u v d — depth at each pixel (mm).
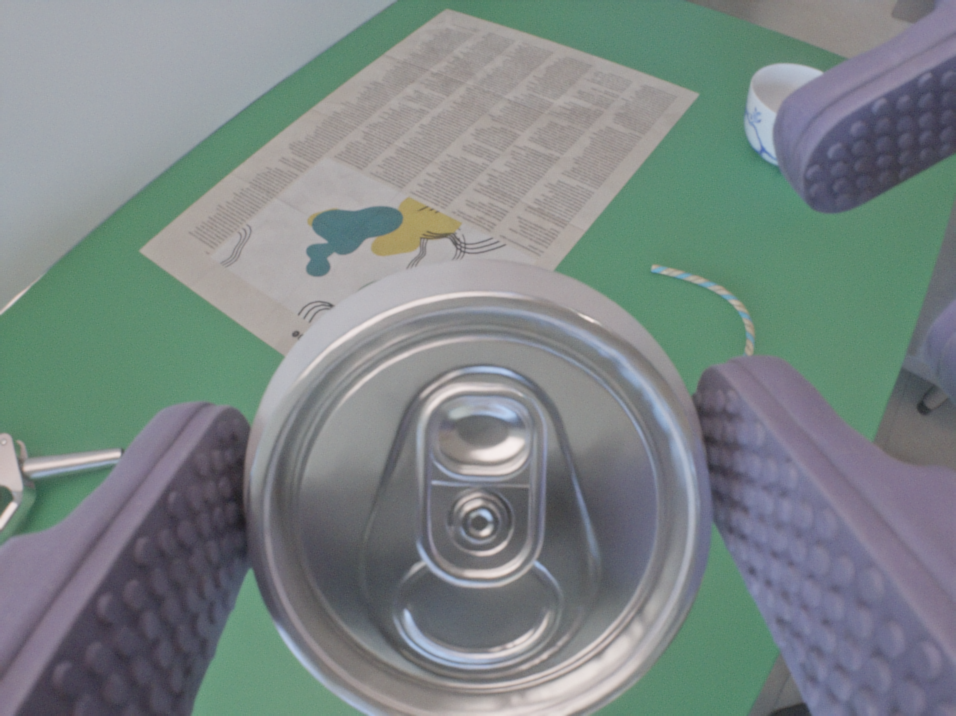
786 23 799
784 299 433
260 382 425
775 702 959
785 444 65
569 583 78
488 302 72
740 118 540
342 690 73
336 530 77
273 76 605
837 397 389
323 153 547
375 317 72
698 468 73
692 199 489
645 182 502
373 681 77
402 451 77
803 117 92
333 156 544
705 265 453
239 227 506
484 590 78
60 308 476
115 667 54
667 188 497
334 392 78
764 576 72
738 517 79
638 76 579
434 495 76
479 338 76
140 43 472
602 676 76
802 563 62
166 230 512
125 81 479
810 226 467
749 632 320
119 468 73
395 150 542
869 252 451
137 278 486
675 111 548
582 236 475
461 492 76
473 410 78
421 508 76
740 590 332
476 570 77
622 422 77
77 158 477
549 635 78
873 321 418
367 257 478
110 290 481
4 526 355
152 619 61
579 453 77
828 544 56
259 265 482
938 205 473
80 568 55
